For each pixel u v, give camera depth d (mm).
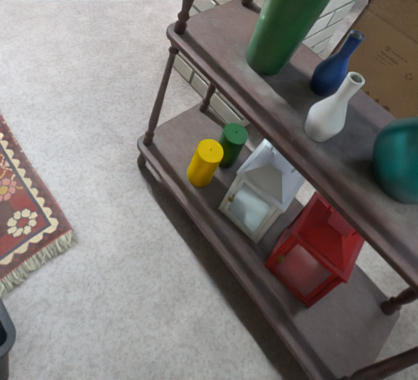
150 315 985
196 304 1023
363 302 1009
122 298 994
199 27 900
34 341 909
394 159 661
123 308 981
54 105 1307
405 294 945
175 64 1530
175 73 1530
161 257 1073
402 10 1315
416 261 643
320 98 837
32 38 1479
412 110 1351
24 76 1357
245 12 982
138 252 1068
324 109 713
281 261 925
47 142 1215
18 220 1049
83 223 1084
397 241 657
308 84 858
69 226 1065
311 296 940
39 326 926
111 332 947
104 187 1162
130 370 913
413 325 1129
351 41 755
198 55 836
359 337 956
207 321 1005
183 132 1207
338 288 1015
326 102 713
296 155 721
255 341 1004
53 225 1059
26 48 1441
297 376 983
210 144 1056
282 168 926
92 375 895
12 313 931
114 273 1024
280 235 1065
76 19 1601
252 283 969
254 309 1048
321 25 1255
